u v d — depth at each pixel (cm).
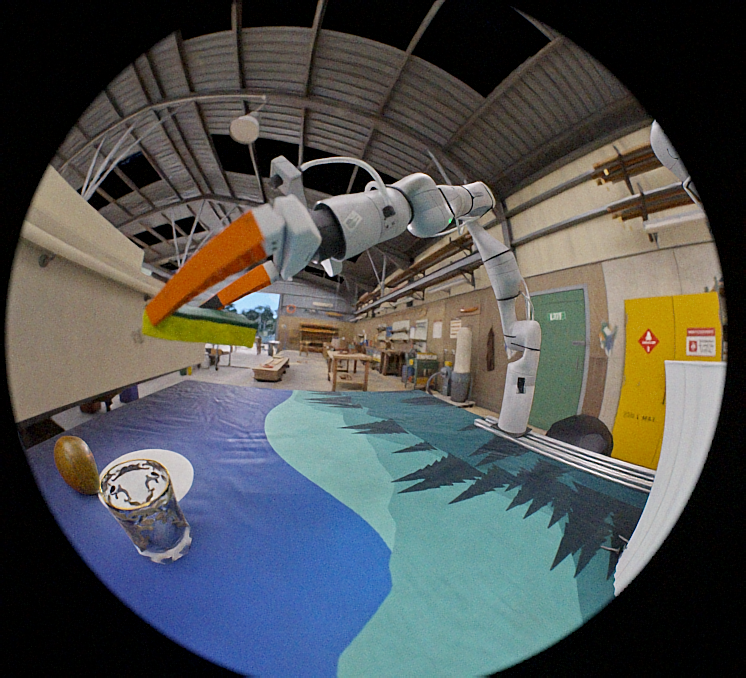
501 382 277.1
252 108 166.7
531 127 114.0
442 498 23.3
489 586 6.4
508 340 46.3
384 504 22.7
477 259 238.3
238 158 303.0
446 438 45.6
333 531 16.7
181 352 107.3
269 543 12.7
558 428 78.8
